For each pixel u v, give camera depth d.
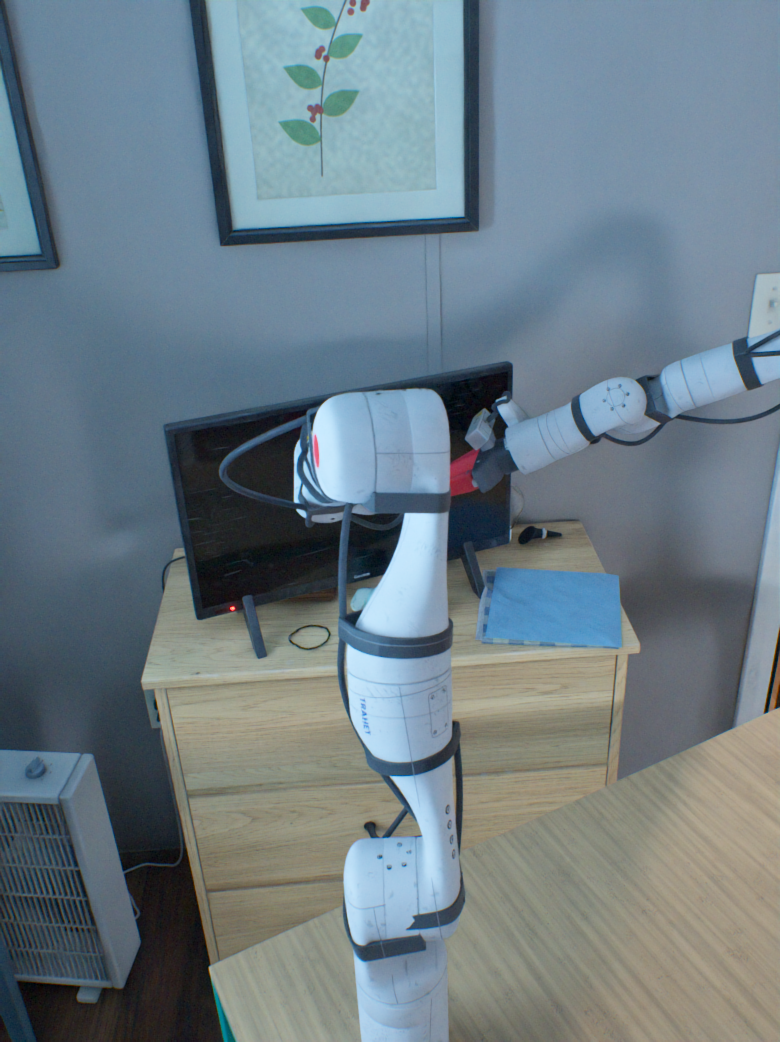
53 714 2.035
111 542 1.846
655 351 1.730
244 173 1.534
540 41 1.475
